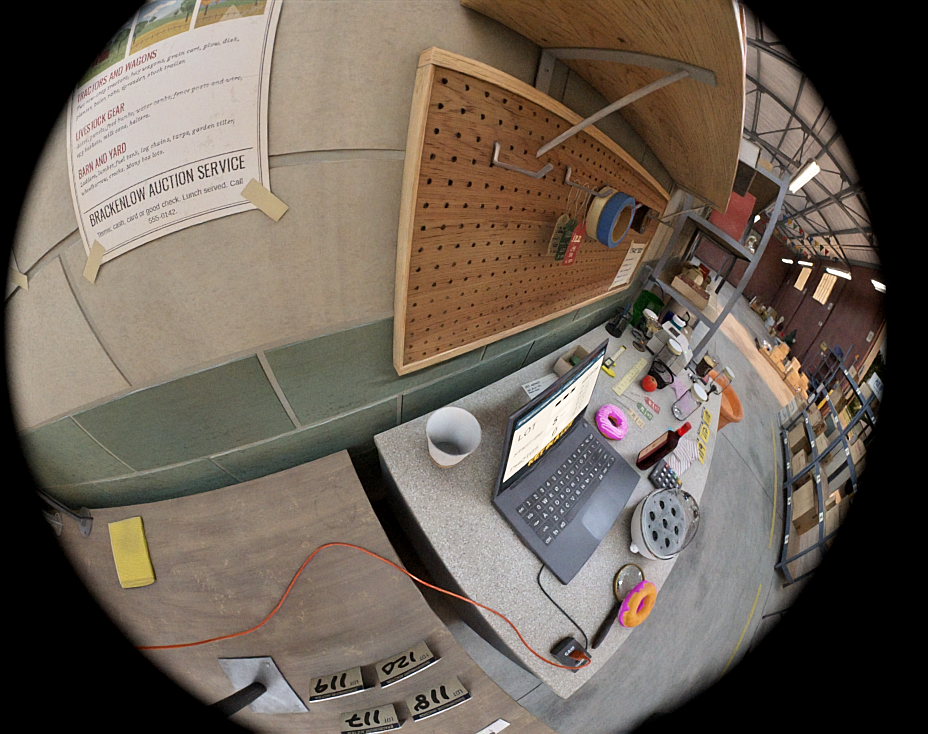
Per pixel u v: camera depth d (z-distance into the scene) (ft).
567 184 1.071
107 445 0.434
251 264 0.653
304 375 1.065
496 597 0.877
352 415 1.468
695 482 1.372
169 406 0.675
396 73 0.506
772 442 4.045
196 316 0.611
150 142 0.229
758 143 9.443
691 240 4.730
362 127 0.584
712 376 4.744
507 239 1.109
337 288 0.903
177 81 0.175
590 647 0.539
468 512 1.266
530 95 0.653
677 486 1.315
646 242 2.344
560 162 0.953
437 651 0.595
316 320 0.935
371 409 1.537
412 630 0.682
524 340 2.126
